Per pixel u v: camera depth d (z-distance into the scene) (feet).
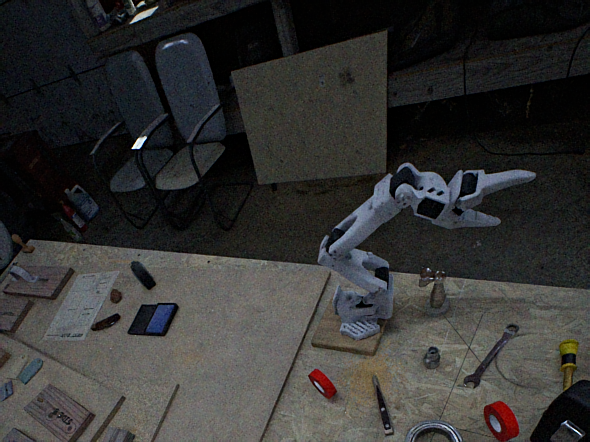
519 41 5.848
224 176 10.071
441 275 2.198
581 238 5.757
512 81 6.142
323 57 6.807
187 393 2.882
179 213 10.081
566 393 1.485
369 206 1.785
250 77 7.552
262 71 7.382
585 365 2.017
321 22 8.496
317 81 7.131
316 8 8.592
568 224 5.932
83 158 14.035
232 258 3.440
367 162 7.876
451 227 1.775
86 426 2.981
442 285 2.273
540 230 6.061
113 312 3.668
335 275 2.913
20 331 4.129
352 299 2.378
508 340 2.221
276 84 7.456
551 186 6.338
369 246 7.204
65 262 4.513
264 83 7.531
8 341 3.962
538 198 6.329
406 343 2.449
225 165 10.289
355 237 1.828
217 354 2.944
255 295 3.073
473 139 7.431
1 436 3.324
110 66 8.122
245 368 2.784
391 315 2.378
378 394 2.324
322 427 2.406
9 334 4.185
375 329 2.448
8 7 10.944
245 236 8.669
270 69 7.299
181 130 8.496
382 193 1.669
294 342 2.726
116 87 8.436
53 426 3.038
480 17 6.467
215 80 9.180
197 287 3.378
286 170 8.744
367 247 7.211
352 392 2.437
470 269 6.211
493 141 7.223
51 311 4.078
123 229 10.769
